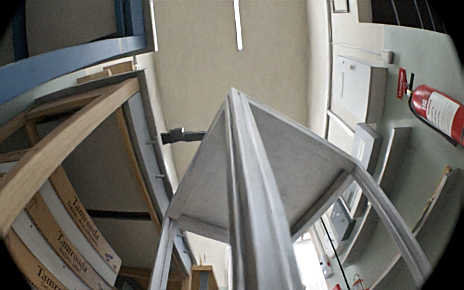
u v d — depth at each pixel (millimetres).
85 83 621
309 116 2601
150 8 566
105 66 1270
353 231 1541
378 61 1092
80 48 282
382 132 1166
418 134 813
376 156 1221
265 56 2372
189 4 2083
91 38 512
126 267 987
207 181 651
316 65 2154
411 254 293
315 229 2515
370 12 1151
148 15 575
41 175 220
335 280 1755
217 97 2581
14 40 433
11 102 495
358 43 1278
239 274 144
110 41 386
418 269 252
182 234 940
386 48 975
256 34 2257
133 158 607
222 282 2134
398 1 1164
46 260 252
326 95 1947
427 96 592
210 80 2488
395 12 1187
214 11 2131
